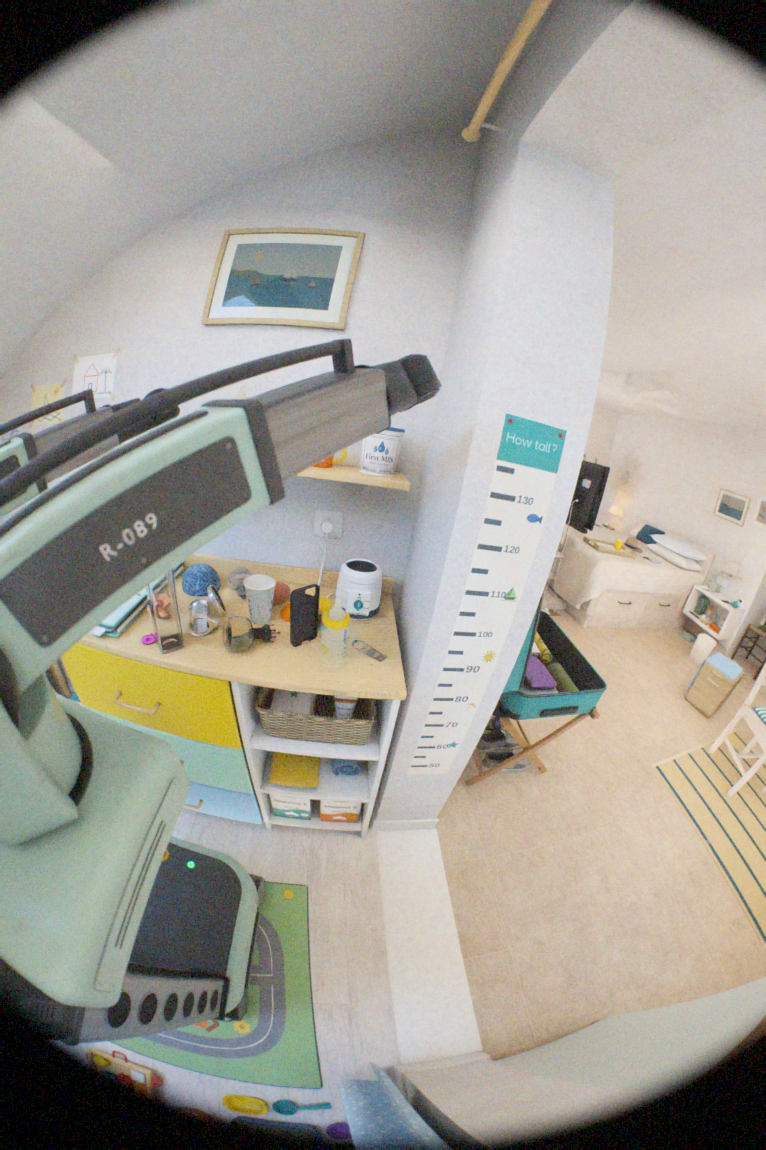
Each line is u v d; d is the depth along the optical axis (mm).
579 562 2947
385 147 545
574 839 1003
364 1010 341
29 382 644
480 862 927
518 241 422
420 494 965
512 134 332
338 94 300
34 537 118
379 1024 294
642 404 3539
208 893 496
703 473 3074
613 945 490
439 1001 384
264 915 606
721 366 1521
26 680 120
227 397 823
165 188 412
